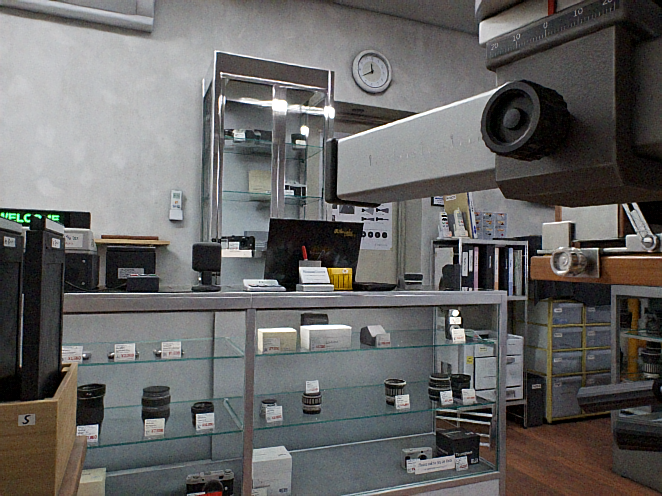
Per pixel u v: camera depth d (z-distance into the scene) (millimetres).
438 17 3203
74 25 2509
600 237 392
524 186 180
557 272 394
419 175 236
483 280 3060
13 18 2411
